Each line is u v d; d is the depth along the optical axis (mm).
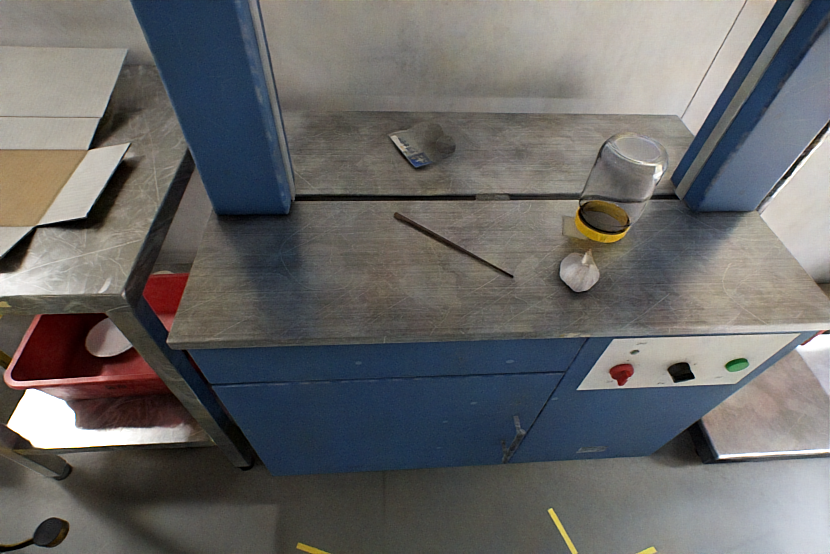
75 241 597
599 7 902
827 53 581
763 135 674
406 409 805
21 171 680
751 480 1226
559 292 660
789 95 624
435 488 1172
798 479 1234
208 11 496
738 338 684
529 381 750
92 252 586
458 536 1103
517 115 980
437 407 807
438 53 951
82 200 629
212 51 529
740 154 698
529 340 649
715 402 882
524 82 1014
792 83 611
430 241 715
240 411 765
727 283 689
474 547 1089
